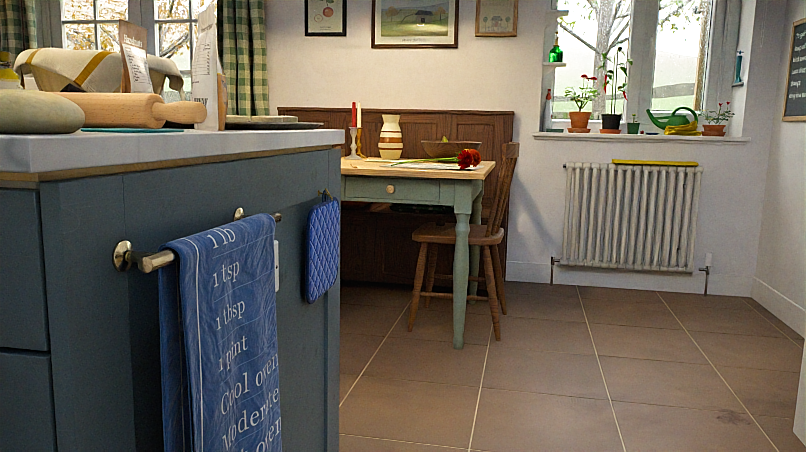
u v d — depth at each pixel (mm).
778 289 3273
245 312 782
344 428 1962
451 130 3771
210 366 698
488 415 2072
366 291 3556
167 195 708
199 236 684
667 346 2768
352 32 3841
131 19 4270
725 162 3549
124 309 642
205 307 685
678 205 3520
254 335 800
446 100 3795
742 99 3529
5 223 555
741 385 2363
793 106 3187
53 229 550
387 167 2681
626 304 3412
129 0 4252
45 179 554
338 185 1352
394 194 2612
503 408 2126
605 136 3618
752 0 3453
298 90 3962
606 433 1968
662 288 3706
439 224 3065
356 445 1861
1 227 556
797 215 3093
